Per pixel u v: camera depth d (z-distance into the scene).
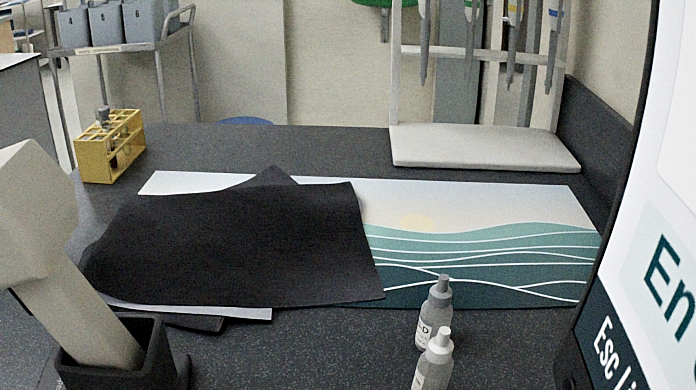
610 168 0.467
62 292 0.223
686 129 0.092
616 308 0.124
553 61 0.556
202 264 0.416
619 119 0.450
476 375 0.297
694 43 0.085
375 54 2.028
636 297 0.113
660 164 0.105
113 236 0.432
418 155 0.586
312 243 0.446
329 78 2.111
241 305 0.371
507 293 0.367
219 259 0.422
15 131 1.511
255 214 0.470
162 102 1.724
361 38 2.007
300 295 0.384
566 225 0.445
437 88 1.845
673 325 0.090
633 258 0.118
